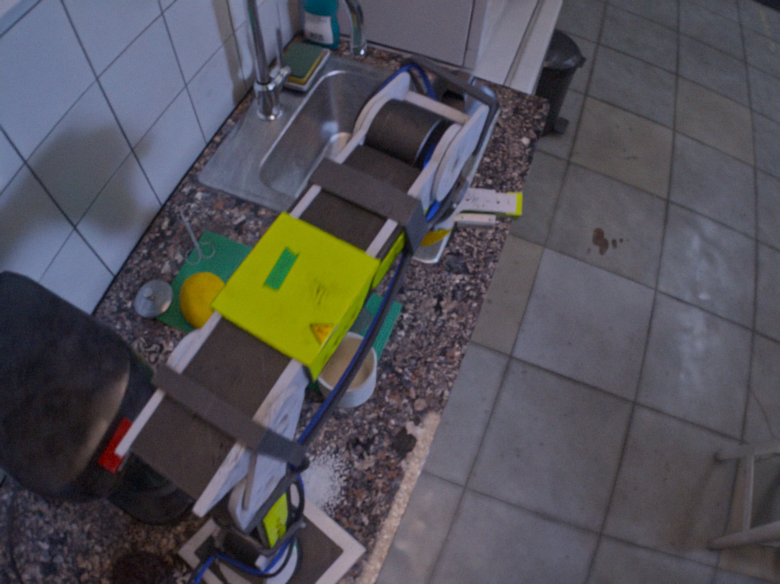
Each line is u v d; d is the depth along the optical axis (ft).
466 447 5.225
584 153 7.000
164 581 1.975
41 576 2.012
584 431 5.318
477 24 3.291
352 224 1.072
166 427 0.872
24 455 1.312
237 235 2.868
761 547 4.707
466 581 4.638
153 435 0.864
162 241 2.839
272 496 1.180
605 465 5.158
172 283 2.709
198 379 0.917
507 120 3.315
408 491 2.309
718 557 4.684
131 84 2.278
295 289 0.990
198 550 2.058
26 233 1.977
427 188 1.158
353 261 1.021
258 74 2.951
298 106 3.301
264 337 0.945
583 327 5.845
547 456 5.197
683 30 8.631
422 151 1.168
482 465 5.148
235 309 0.968
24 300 1.533
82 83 1.970
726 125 7.499
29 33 1.583
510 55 3.812
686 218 6.597
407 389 2.521
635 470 5.132
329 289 0.993
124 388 1.436
